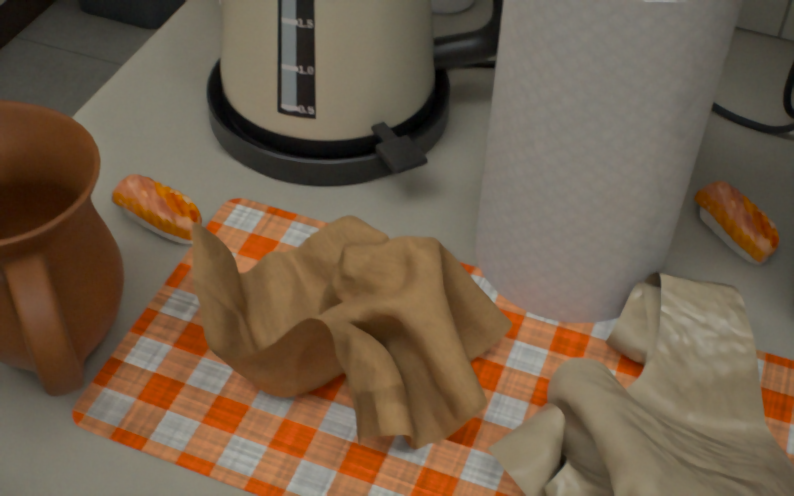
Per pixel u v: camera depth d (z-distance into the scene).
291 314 0.628
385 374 0.558
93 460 0.565
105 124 0.769
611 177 0.560
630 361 0.624
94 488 0.552
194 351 0.620
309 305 0.641
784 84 0.831
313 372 0.584
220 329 0.566
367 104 0.700
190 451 0.570
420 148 0.742
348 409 0.594
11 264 0.508
